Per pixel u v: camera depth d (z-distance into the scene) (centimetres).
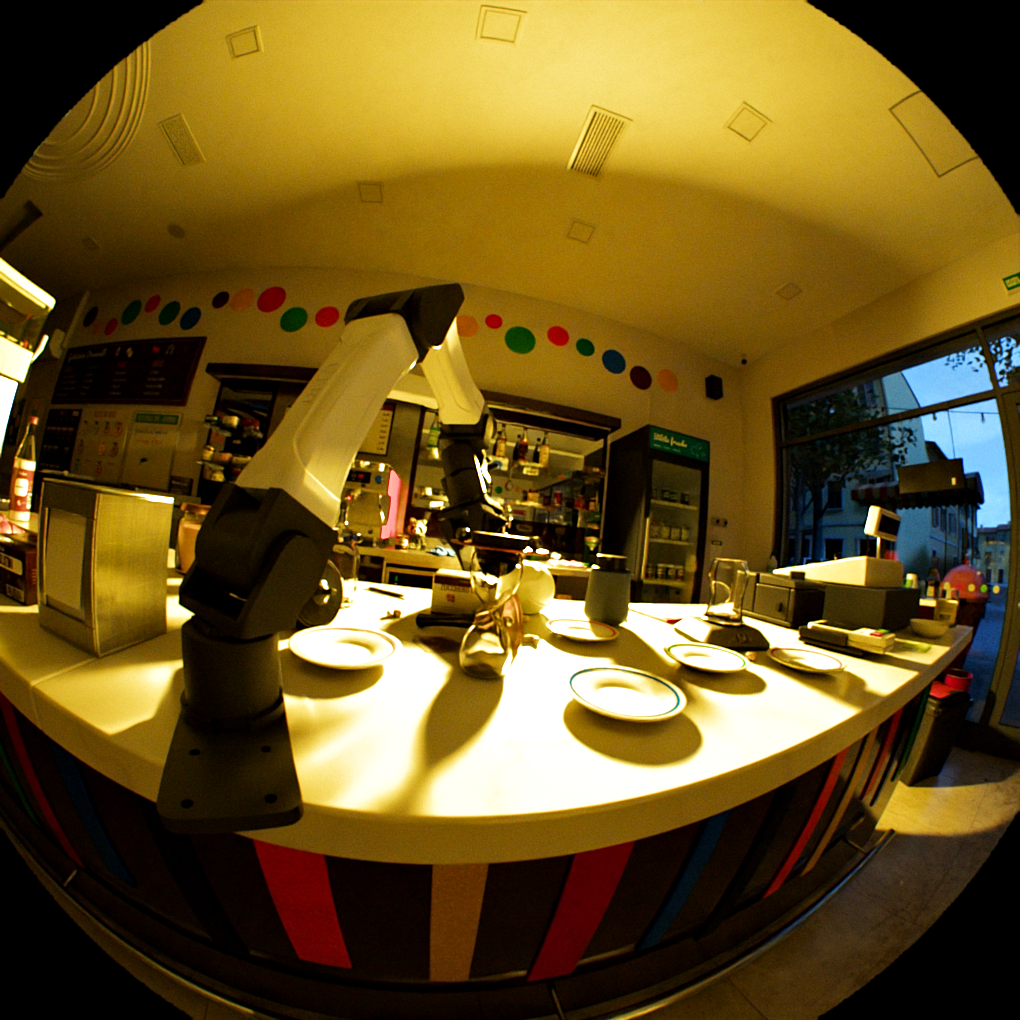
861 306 160.3
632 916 25.4
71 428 169.9
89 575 14.9
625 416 276.6
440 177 150.2
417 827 12.3
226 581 15.9
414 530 204.5
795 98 50.6
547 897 23.5
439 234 199.8
